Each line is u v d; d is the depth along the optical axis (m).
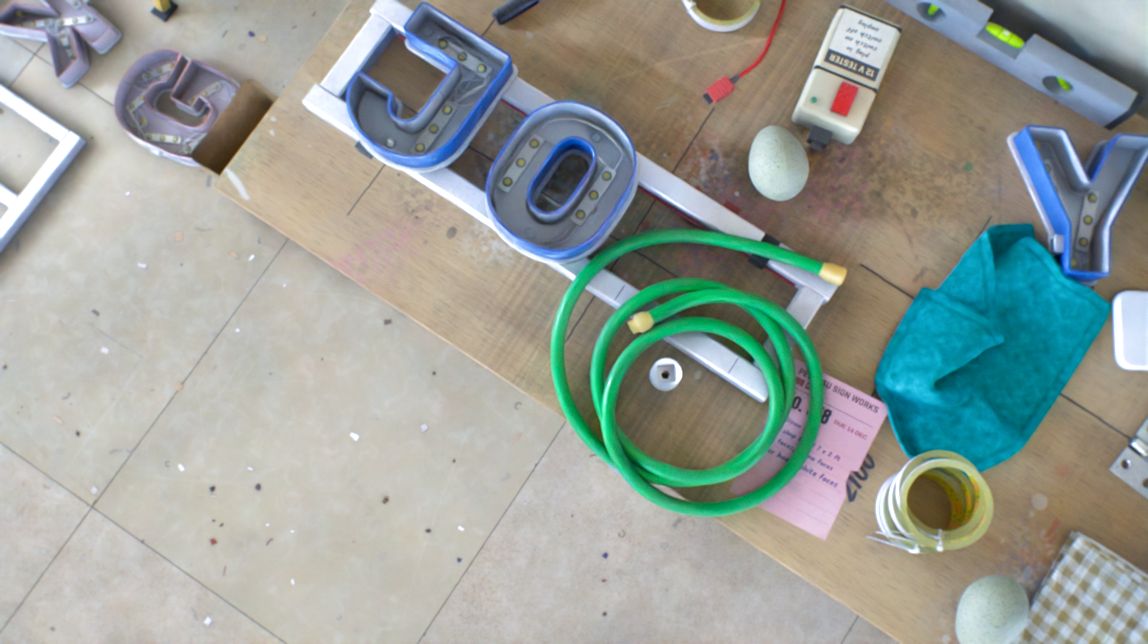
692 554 1.772
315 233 1.065
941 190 1.069
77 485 1.798
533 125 1.044
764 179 1.022
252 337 1.837
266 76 1.915
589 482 1.793
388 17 1.076
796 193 1.031
